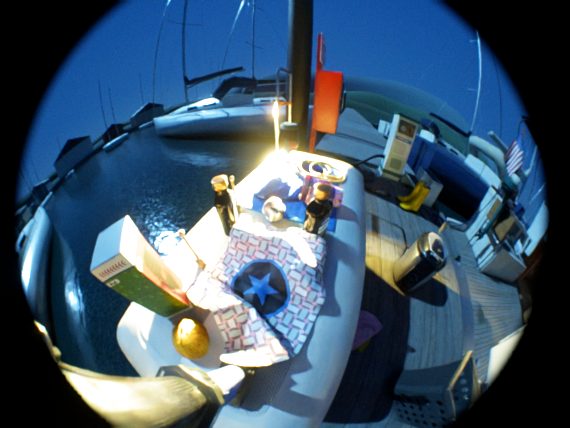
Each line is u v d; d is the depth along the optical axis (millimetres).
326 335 206
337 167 619
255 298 243
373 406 260
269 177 554
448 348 331
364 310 727
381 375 405
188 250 321
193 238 351
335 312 237
